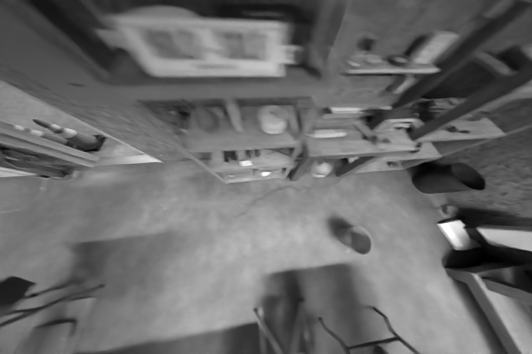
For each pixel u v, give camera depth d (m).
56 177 1.514
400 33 0.638
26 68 0.552
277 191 1.608
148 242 1.303
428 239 1.448
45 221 1.340
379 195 1.653
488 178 1.372
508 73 0.611
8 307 0.662
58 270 1.174
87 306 1.066
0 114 1.921
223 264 1.254
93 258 1.225
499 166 1.303
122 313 1.074
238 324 1.079
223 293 1.161
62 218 1.359
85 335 1.011
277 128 0.786
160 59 0.328
